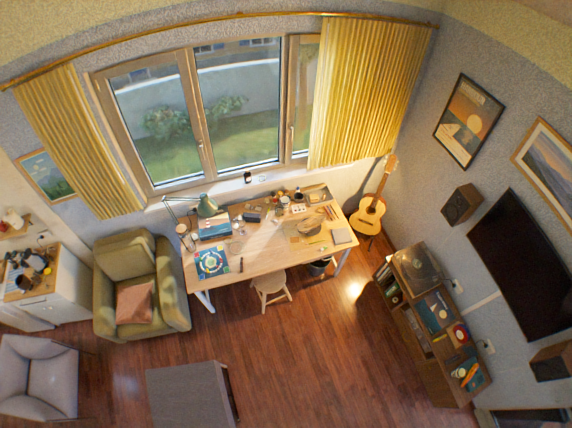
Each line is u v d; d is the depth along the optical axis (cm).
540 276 110.5
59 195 150.6
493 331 157.6
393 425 176.8
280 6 114.2
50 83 91.6
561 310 95.1
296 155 220.8
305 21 124.9
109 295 194.1
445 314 190.0
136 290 197.8
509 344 140.7
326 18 121.4
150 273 215.7
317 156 210.0
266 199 227.8
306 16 122.6
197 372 158.8
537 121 100.0
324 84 159.4
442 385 163.0
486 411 167.7
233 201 227.7
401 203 257.0
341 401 193.7
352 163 232.5
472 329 181.3
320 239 209.9
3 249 158.8
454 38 136.4
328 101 170.5
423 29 140.1
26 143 111.2
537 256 112.2
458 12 123.1
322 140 199.1
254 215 213.5
